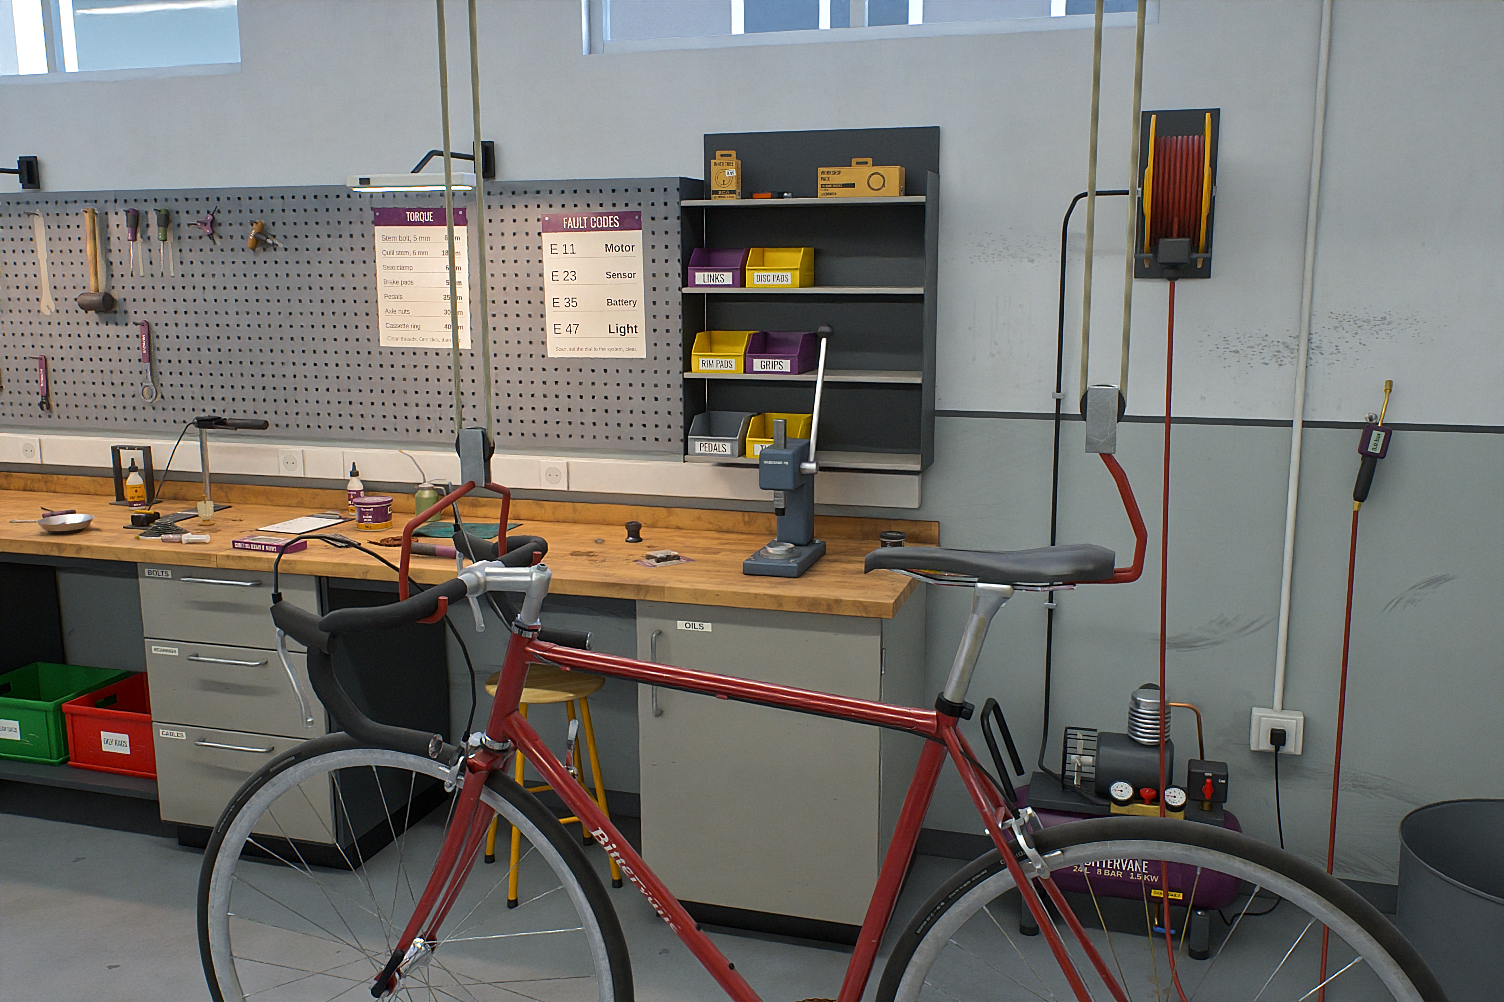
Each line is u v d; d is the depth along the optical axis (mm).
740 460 3467
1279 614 3331
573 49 3613
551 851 1718
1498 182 3023
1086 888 3242
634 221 3631
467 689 4075
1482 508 3152
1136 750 3196
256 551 3495
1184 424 3318
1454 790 3283
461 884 1834
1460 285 3083
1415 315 3122
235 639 3536
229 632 3538
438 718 4025
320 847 3664
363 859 3689
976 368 3445
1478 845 3213
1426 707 3268
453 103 3744
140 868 3671
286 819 3593
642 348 3690
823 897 3161
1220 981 3073
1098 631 3473
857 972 1615
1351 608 3181
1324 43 3054
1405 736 3295
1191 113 3174
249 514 3998
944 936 1579
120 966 3164
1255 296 3217
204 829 3774
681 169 3583
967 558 1477
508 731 1698
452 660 4072
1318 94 3078
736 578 3176
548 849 1719
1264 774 3412
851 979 1620
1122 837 1489
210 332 4101
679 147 3574
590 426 3779
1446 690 3248
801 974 3112
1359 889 3392
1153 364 3314
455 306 1636
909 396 3492
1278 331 3216
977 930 3310
